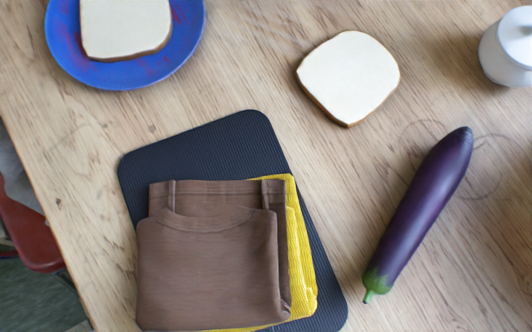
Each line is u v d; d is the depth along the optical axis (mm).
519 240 540
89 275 526
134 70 583
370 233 541
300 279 502
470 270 530
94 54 578
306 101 583
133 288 523
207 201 539
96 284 524
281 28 610
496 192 554
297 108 581
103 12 593
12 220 833
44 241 824
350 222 544
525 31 525
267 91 586
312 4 620
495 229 543
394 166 562
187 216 528
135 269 528
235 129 568
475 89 589
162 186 538
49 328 1222
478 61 599
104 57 577
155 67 583
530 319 517
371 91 574
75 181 555
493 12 618
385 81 578
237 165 556
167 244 512
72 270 528
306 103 583
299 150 566
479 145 570
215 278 504
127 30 587
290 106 581
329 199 551
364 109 568
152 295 492
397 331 513
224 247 520
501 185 557
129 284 524
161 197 535
